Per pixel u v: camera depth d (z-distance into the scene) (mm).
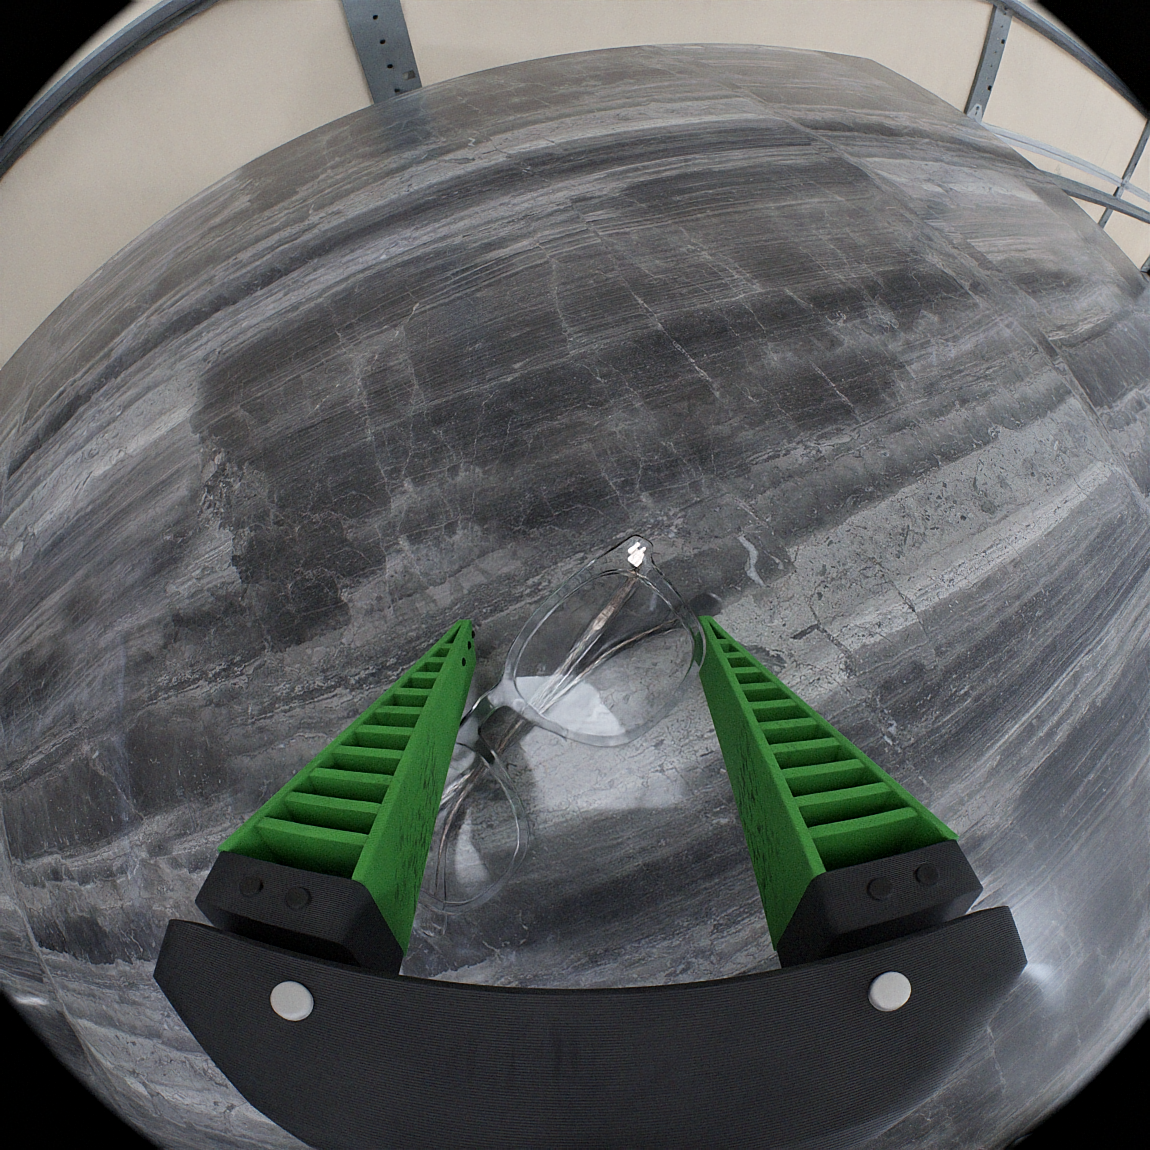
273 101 417
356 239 265
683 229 245
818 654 167
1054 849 129
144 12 154
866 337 213
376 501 198
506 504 193
